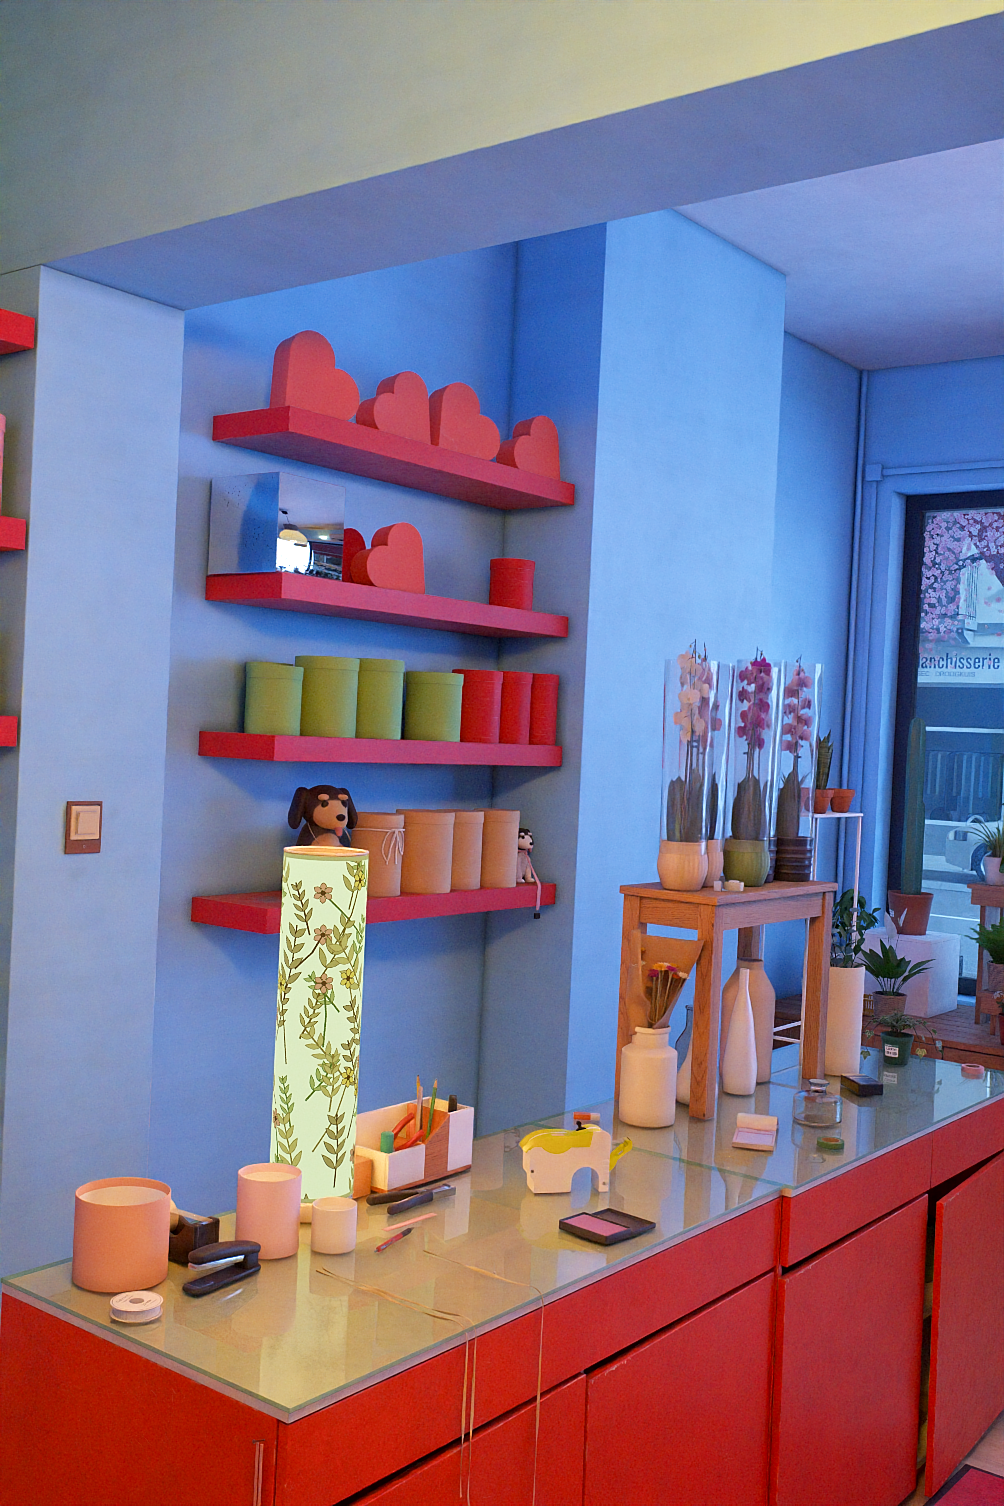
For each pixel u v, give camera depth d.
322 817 4.252
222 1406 1.984
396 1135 2.853
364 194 2.902
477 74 2.653
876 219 5.346
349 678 4.240
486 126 2.638
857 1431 3.277
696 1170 3.068
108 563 3.638
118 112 3.284
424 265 4.872
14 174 3.523
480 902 4.753
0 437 3.410
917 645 7.525
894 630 7.488
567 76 2.531
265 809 4.423
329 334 4.545
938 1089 3.912
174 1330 2.144
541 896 5.011
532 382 5.199
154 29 3.213
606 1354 2.497
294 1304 2.260
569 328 5.105
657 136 2.558
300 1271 2.398
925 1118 3.595
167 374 3.754
